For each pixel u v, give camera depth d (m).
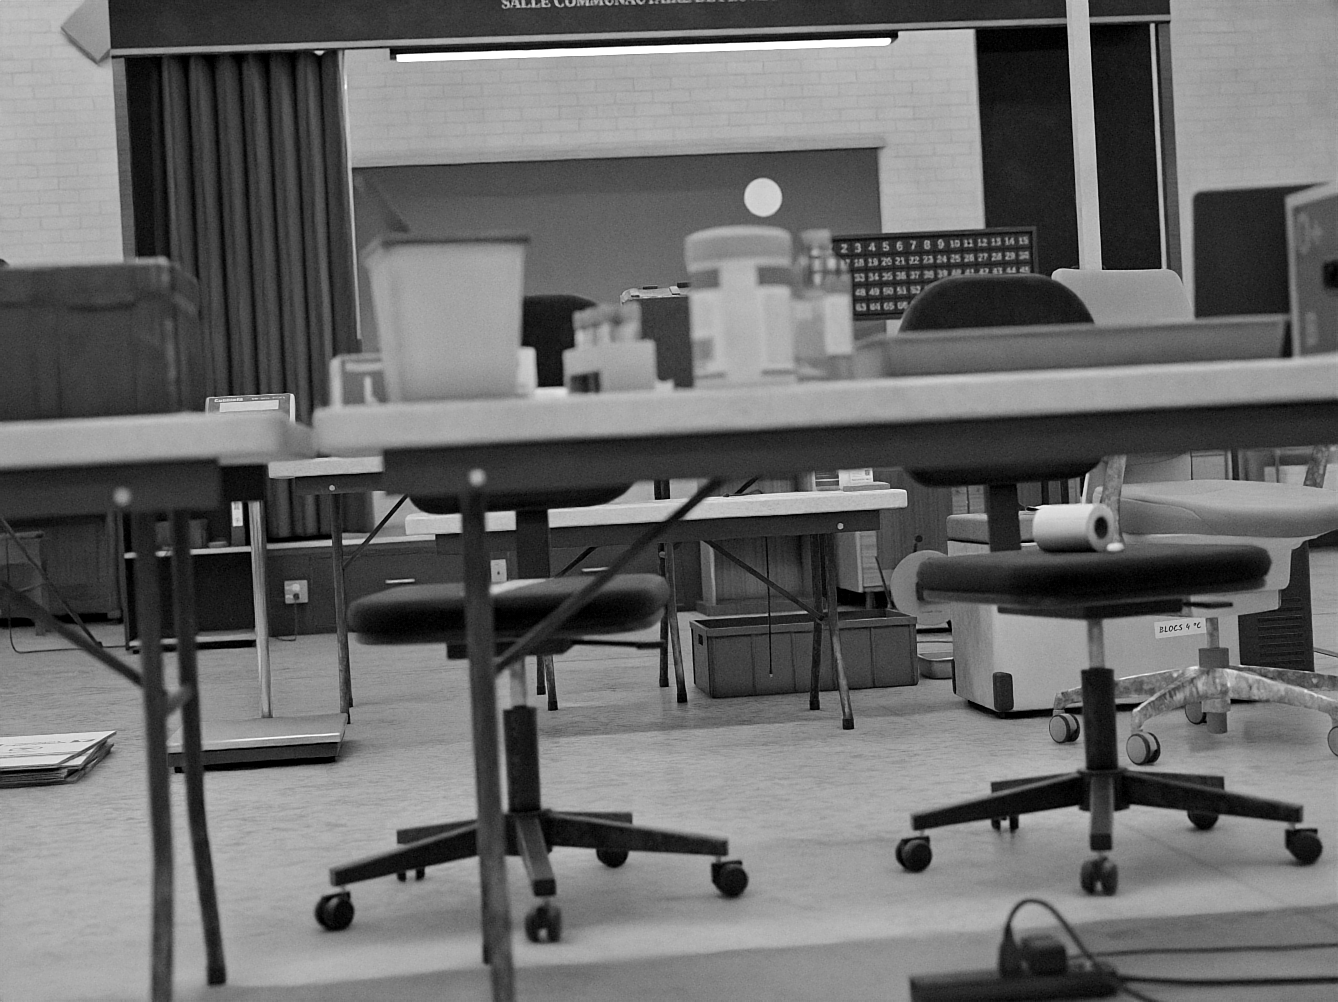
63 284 2.375
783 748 5.194
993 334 2.458
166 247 10.516
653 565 10.401
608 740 5.535
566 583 3.471
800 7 10.591
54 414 2.371
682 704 6.293
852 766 4.824
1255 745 4.813
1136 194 11.092
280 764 5.406
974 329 3.799
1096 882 3.315
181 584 2.860
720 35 10.551
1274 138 13.173
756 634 6.419
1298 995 2.637
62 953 3.274
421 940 3.228
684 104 12.797
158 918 2.471
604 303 12.737
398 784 4.929
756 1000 2.756
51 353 2.369
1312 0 13.191
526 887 3.603
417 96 12.634
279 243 10.562
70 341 2.376
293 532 10.605
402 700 6.852
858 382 2.410
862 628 6.452
